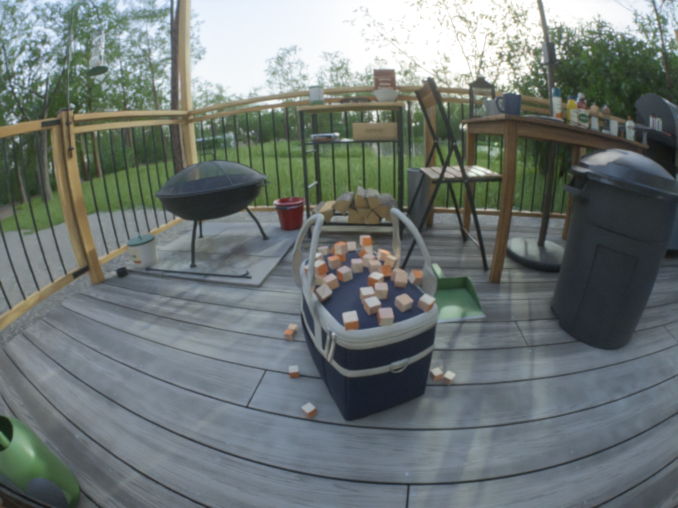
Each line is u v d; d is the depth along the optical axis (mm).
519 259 1263
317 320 588
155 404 616
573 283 711
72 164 1073
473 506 328
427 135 1710
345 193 1897
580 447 346
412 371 568
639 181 432
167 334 922
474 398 598
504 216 1014
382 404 587
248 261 1469
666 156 832
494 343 778
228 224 2146
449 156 1098
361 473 456
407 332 518
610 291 564
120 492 340
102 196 5087
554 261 1145
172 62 7357
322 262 659
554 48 883
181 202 1298
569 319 721
